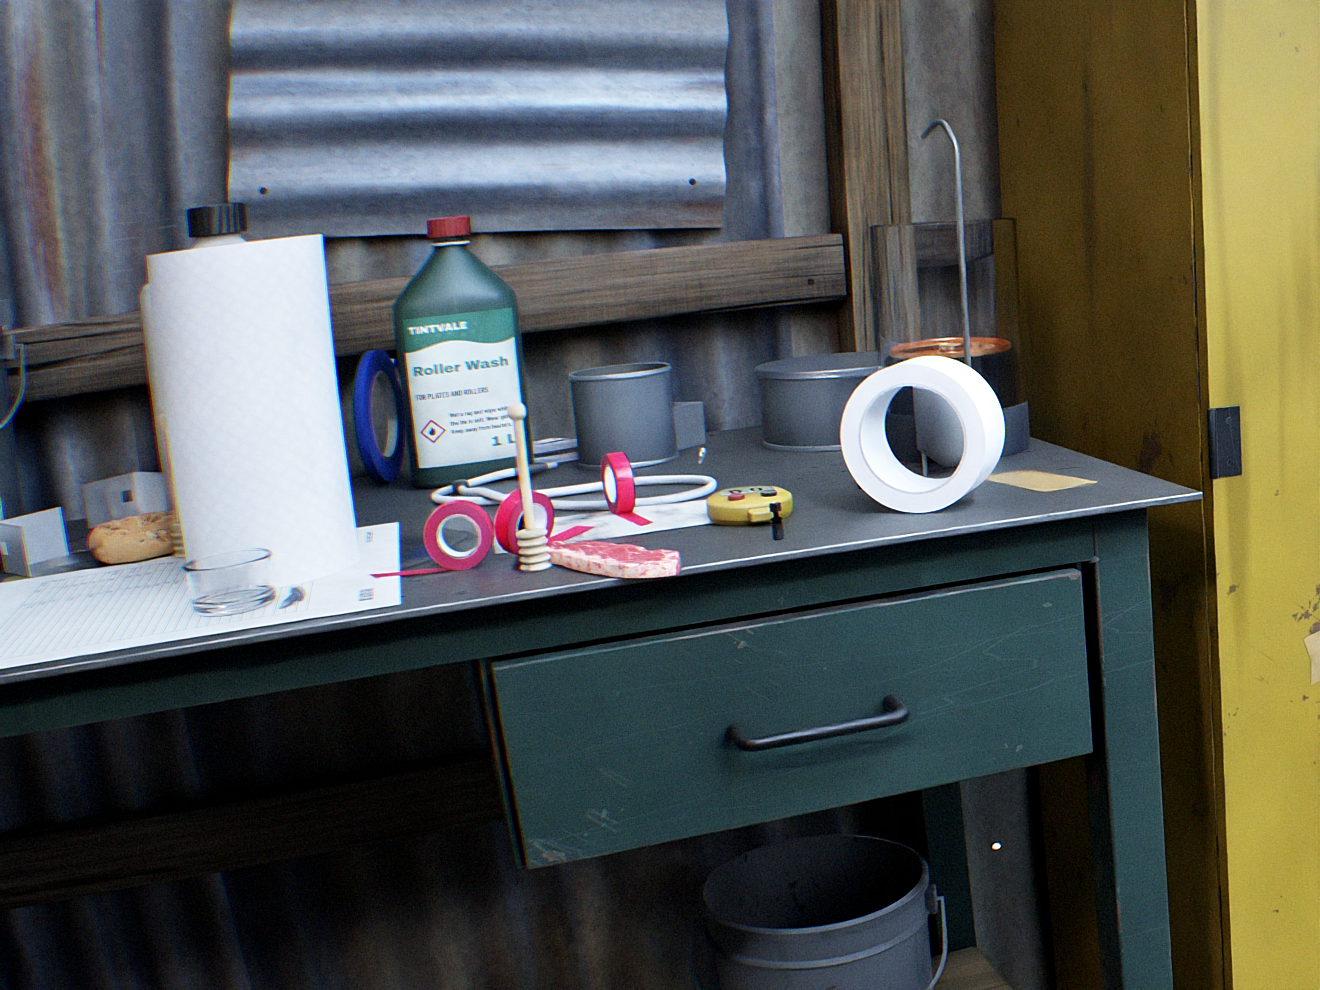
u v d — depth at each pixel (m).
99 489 1.165
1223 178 1.269
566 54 1.430
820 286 1.579
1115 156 1.386
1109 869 1.205
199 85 1.262
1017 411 1.319
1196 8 1.226
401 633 0.892
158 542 1.016
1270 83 1.274
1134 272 1.386
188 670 0.823
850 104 1.556
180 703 0.823
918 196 1.670
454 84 1.381
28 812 1.291
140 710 0.810
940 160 1.687
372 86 1.338
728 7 1.532
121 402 1.277
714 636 0.990
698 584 0.988
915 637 1.064
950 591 1.074
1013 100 1.571
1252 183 1.284
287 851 1.388
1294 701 1.407
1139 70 1.323
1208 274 1.280
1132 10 1.318
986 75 1.685
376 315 1.352
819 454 1.355
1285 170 1.298
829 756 1.047
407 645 0.895
